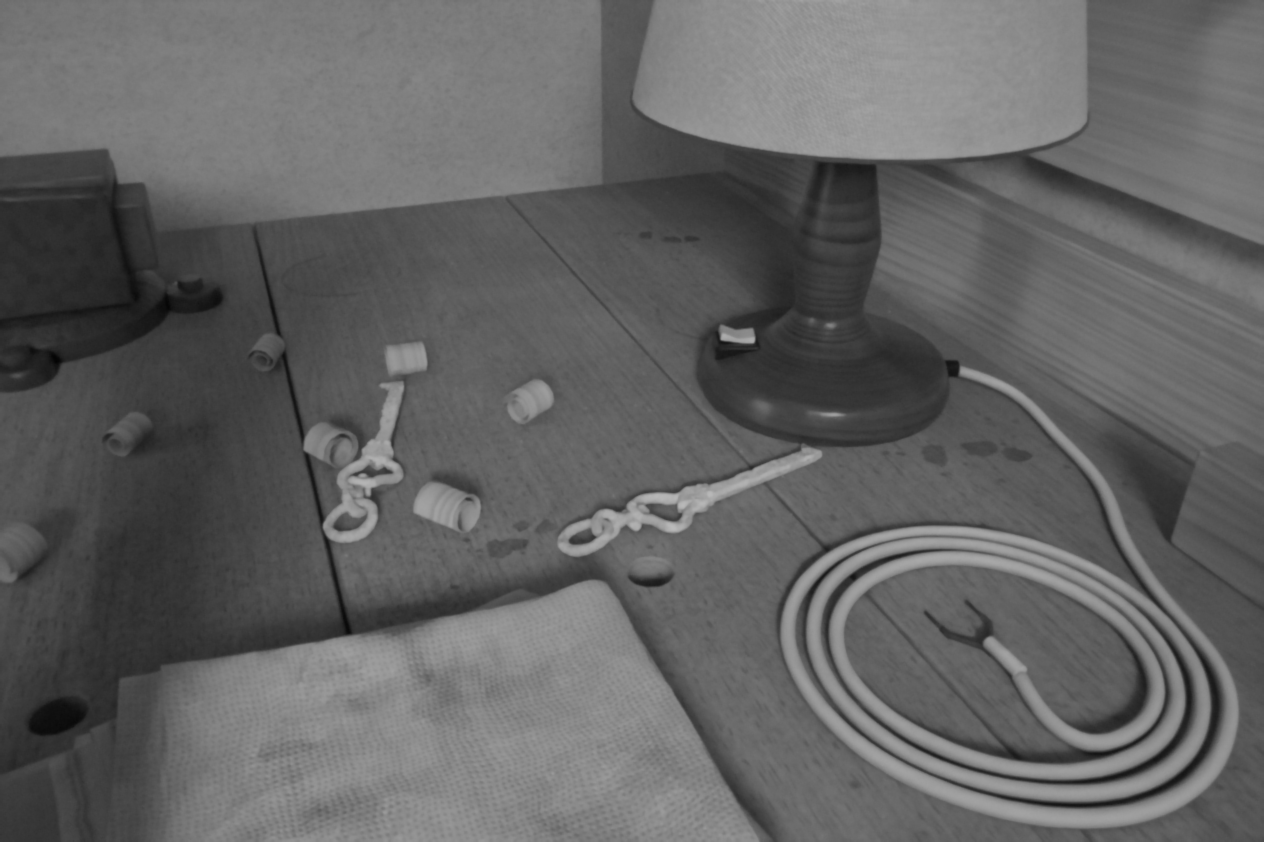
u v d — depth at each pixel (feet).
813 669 1.251
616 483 1.619
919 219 2.233
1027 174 2.018
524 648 1.199
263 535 1.498
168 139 3.650
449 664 1.173
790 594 1.360
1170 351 1.683
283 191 3.867
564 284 2.313
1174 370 1.682
